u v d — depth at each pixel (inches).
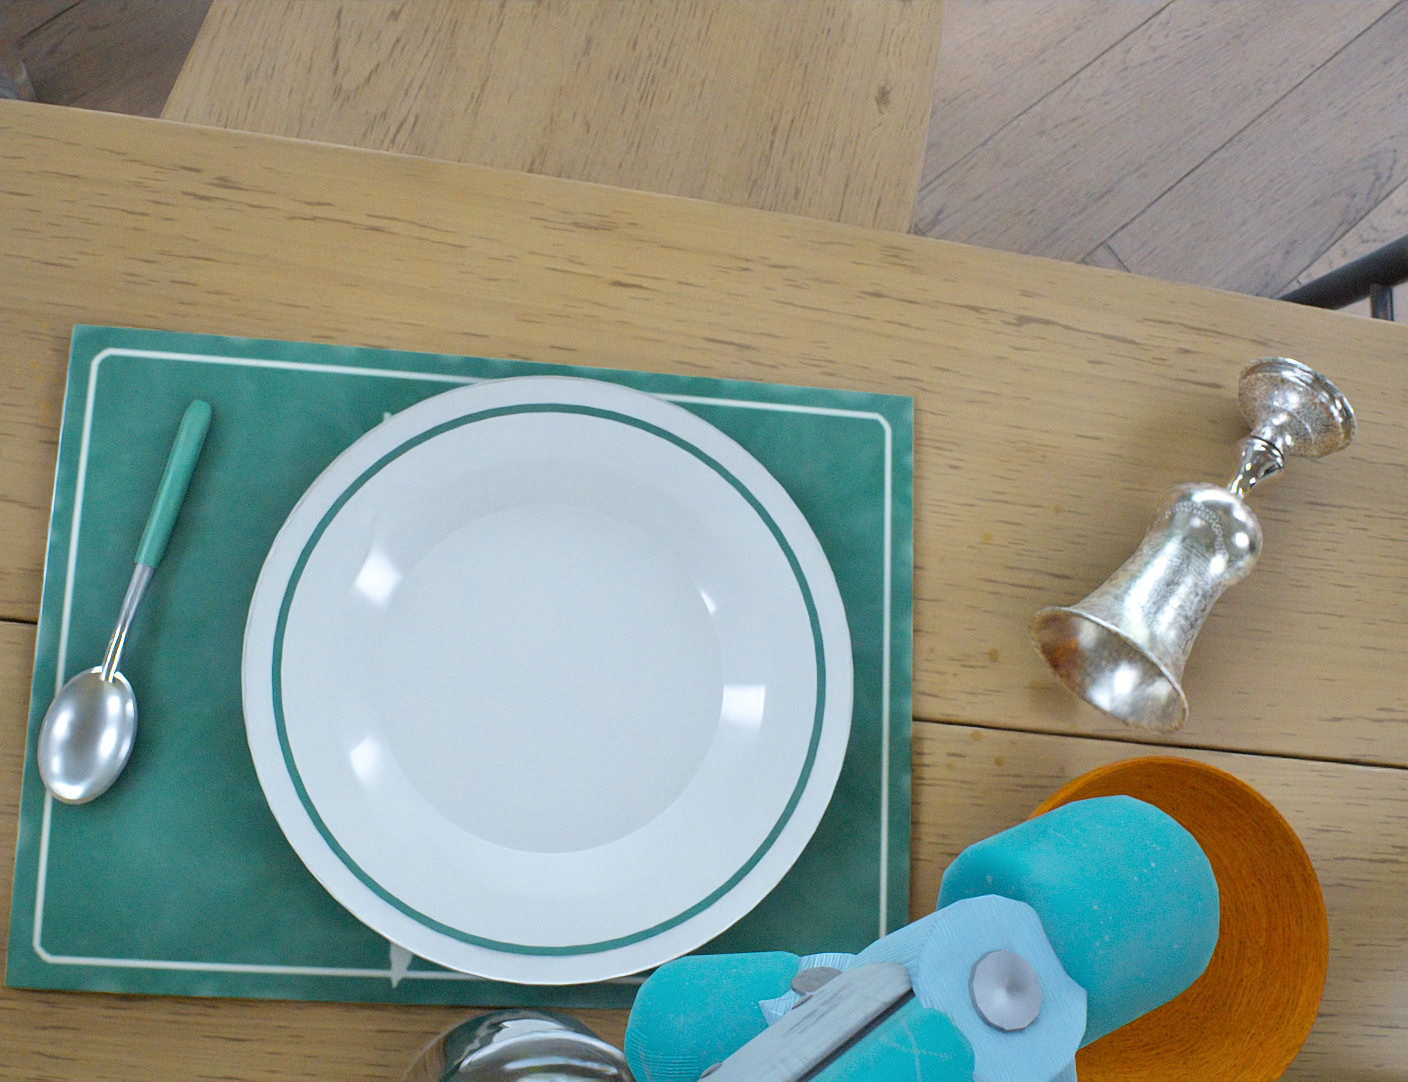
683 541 21.56
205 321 21.42
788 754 21.03
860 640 22.17
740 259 23.14
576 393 21.29
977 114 58.16
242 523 20.80
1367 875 23.29
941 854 22.05
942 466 23.15
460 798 20.46
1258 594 23.79
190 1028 19.69
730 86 36.51
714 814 20.80
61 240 21.23
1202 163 59.77
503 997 20.31
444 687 20.69
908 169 37.01
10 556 20.33
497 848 20.40
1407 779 23.73
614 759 20.95
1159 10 60.73
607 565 21.42
